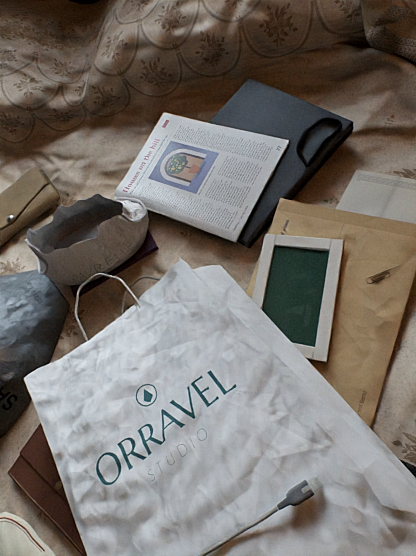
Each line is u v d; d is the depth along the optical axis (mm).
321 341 503
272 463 346
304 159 619
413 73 628
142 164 731
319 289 530
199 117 794
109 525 391
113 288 673
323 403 353
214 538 333
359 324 505
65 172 840
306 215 582
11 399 596
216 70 765
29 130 893
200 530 345
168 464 382
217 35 704
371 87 675
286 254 564
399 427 455
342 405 440
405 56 634
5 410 594
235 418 377
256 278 564
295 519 321
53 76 880
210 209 641
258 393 386
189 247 666
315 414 351
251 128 686
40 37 917
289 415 363
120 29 773
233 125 702
